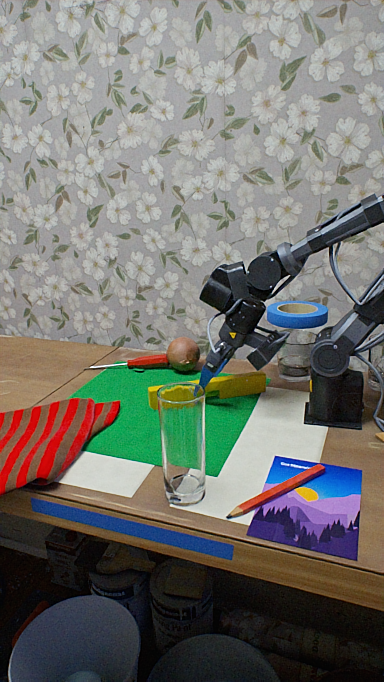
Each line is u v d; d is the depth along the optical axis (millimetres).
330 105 908
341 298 1016
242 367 1058
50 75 1084
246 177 1005
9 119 1157
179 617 1194
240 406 879
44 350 1205
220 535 573
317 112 919
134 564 1293
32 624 1080
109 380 1011
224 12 920
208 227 1069
